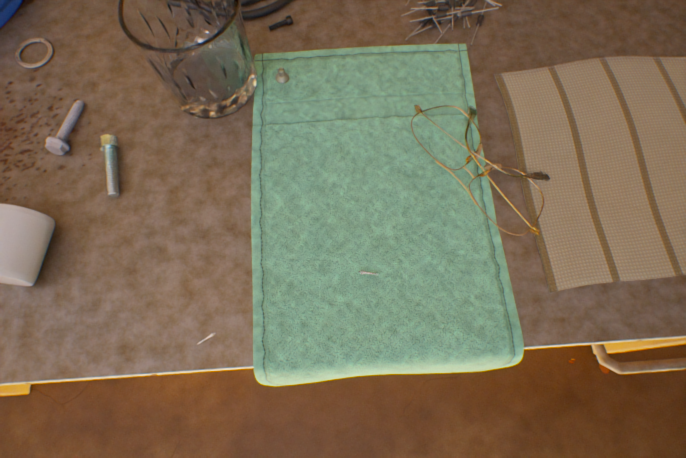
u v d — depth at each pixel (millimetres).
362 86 405
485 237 360
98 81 406
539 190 373
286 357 328
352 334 332
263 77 407
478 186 374
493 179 379
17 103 397
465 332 333
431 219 364
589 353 1108
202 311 340
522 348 331
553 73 413
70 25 425
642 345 930
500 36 428
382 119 394
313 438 1038
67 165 378
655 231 365
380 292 344
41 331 334
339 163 380
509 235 363
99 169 377
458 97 402
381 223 363
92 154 382
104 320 337
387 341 330
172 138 388
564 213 369
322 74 409
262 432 1041
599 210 370
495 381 1084
